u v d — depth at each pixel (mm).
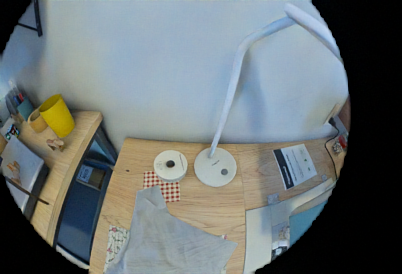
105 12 173
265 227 170
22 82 297
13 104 285
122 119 363
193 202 258
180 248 169
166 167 305
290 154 308
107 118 368
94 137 348
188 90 277
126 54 234
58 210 142
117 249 158
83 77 276
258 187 260
